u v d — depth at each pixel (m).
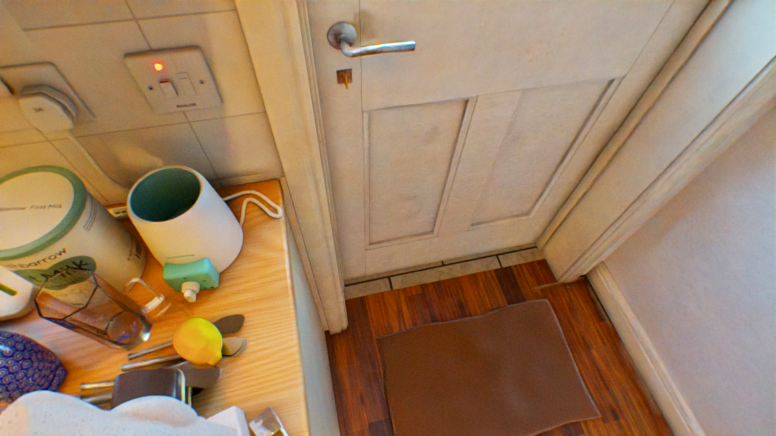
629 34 0.840
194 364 0.499
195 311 0.561
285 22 0.460
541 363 1.388
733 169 0.981
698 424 1.209
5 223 0.443
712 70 0.844
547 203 1.399
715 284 1.080
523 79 0.879
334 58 0.728
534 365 1.383
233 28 0.460
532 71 0.865
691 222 1.119
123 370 0.508
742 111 0.830
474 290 1.551
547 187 1.323
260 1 0.428
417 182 1.146
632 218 1.178
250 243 0.623
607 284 1.487
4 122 0.487
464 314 1.497
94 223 0.486
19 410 0.192
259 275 0.593
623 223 1.208
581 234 1.376
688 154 0.943
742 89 0.795
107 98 0.497
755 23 0.751
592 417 1.300
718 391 1.128
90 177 0.597
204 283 0.555
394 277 1.573
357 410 1.309
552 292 1.556
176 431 0.297
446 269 1.598
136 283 0.581
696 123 0.899
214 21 0.449
